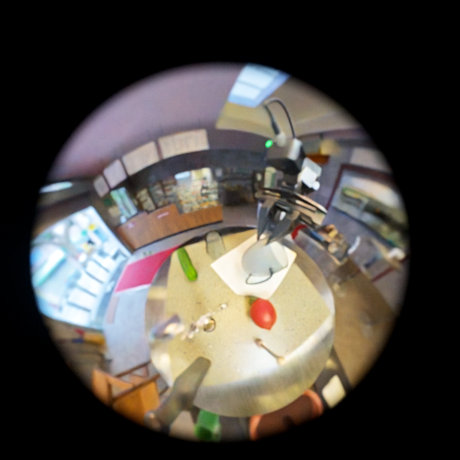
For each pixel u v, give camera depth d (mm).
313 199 1657
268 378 56
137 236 2018
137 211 2654
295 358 69
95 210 779
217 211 2382
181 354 109
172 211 1977
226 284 236
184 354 109
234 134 1275
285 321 137
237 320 164
